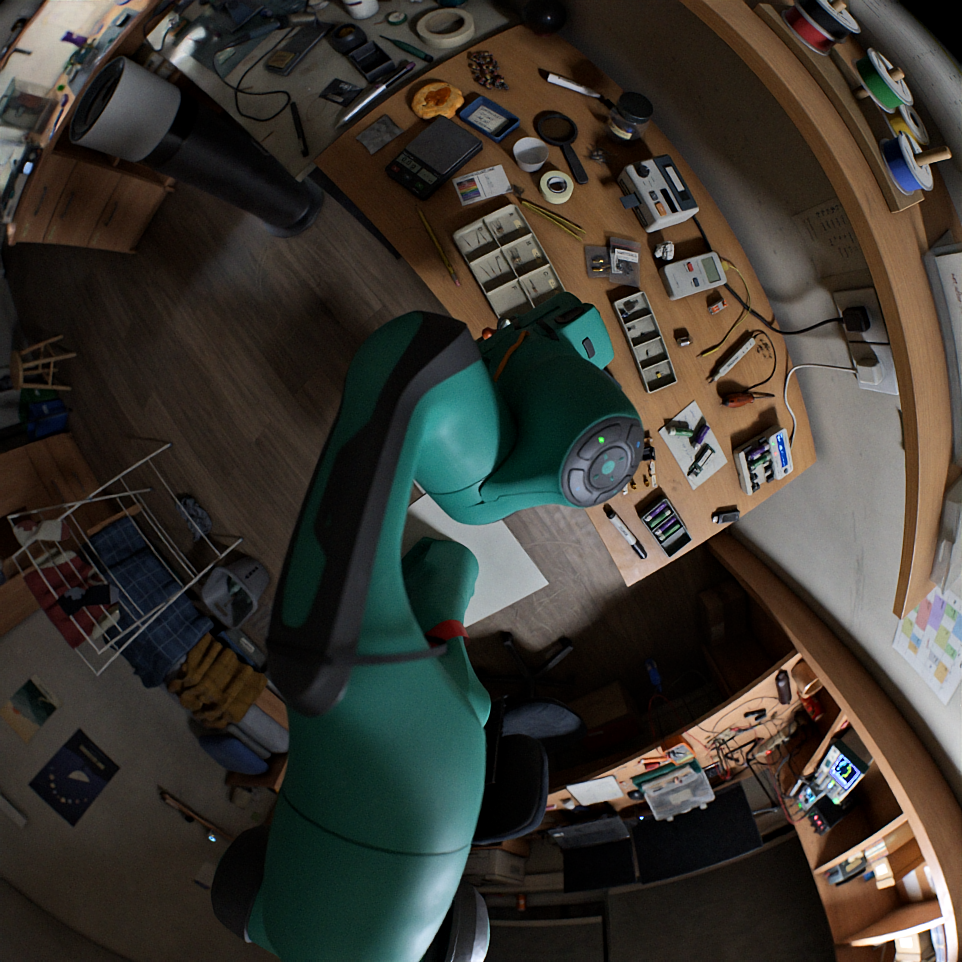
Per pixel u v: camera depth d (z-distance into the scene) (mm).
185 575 2021
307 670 115
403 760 116
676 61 162
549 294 472
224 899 110
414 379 169
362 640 123
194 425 1513
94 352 1403
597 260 432
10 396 1263
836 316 273
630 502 598
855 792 436
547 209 413
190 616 1764
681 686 1766
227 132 483
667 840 923
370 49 284
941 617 201
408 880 93
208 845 1490
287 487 1576
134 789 1348
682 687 1769
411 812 108
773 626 1074
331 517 142
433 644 525
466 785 129
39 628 1325
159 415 1521
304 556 141
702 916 650
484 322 512
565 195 384
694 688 1764
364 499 139
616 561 652
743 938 433
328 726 116
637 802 1179
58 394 1586
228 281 1181
